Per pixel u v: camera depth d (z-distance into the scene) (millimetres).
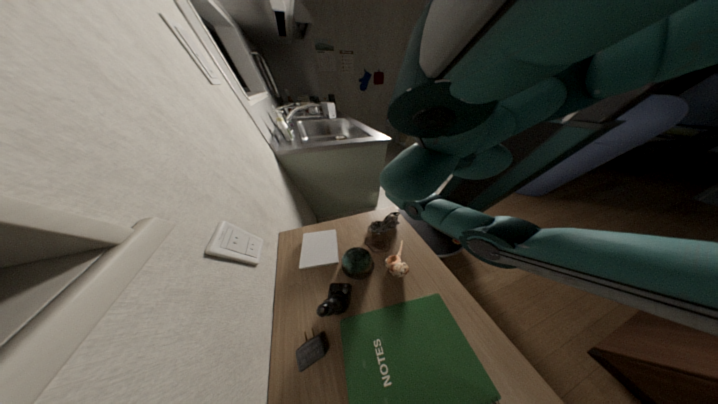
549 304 791
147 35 218
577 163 1171
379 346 227
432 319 253
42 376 71
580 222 1253
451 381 200
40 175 95
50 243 94
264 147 567
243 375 178
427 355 219
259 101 743
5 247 87
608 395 560
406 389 195
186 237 170
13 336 73
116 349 100
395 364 212
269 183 484
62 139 109
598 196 1538
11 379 65
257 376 195
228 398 154
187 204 185
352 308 274
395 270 291
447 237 889
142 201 142
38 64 111
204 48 377
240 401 164
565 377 595
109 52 160
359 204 1314
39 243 91
